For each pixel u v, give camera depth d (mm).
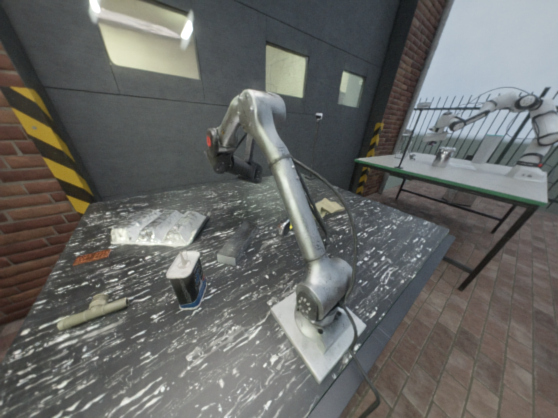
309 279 288
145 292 409
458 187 1251
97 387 265
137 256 510
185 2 1008
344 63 1861
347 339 331
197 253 389
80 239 562
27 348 302
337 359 302
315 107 1881
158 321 354
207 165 1470
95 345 312
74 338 320
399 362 938
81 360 292
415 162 1899
